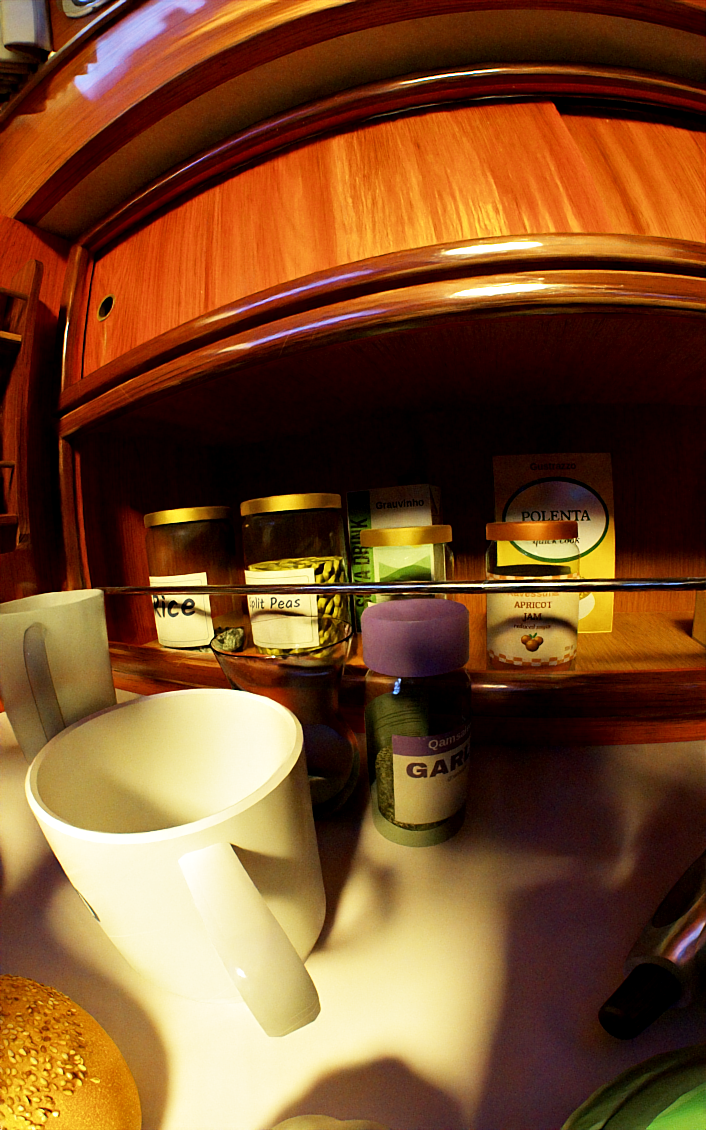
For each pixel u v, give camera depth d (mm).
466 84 132
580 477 350
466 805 171
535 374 324
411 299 180
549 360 288
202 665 273
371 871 136
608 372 298
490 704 204
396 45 113
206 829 64
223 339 224
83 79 103
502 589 218
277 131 185
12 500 253
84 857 57
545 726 208
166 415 376
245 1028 67
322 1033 67
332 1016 73
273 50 112
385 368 317
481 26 82
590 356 268
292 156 207
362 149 189
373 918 112
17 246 224
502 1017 66
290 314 217
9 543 264
